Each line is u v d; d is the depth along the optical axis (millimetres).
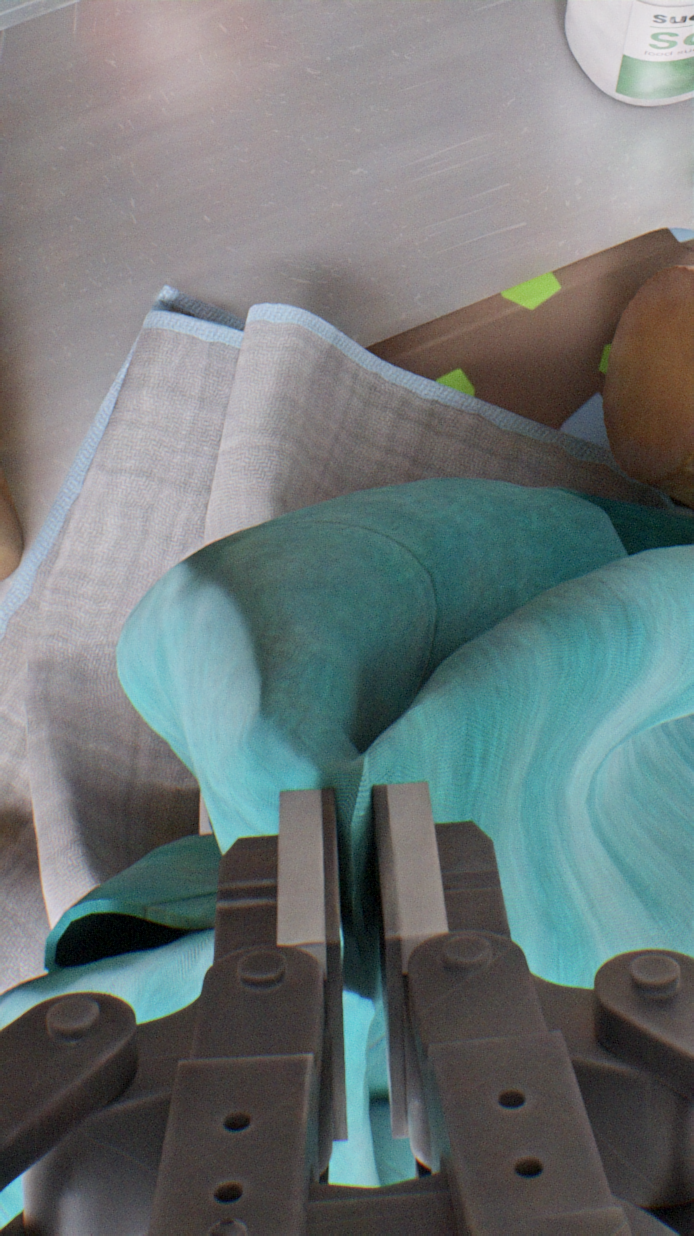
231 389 573
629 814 413
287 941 221
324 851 239
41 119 612
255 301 590
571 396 579
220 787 302
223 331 577
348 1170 283
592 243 598
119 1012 208
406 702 425
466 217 601
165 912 375
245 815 290
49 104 614
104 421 574
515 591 486
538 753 310
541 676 306
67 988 334
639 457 534
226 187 604
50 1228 202
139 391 565
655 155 609
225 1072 190
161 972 300
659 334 540
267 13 626
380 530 429
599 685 328
